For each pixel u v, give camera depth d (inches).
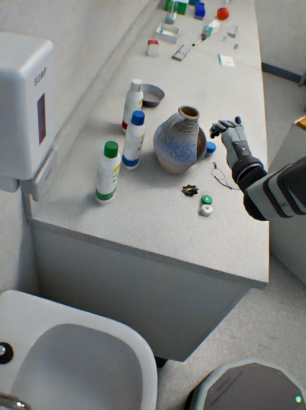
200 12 69.10
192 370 61.23
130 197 36.48
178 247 33.67
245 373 52.58
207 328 44.00
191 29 66.50
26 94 16.64
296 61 131.89
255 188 20.83
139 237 33.63
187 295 38.54
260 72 59.75
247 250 34.81
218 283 35.44
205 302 38.94
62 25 27.27
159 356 55.72
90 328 30.09
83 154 39.20
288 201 18.09
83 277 40.44
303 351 66.47
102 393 31.42
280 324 69.59
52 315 29.93
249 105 51.72
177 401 57.36
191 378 60.28
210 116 47.91
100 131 42.07
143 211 35.64
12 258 32.00
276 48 130.05
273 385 51.86
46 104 19.77
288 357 65.27
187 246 33.91
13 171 20.37
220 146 44.16
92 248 35.40
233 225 36.50
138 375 29.15
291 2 114.77
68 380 31.64
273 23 122.73
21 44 17.03
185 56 58.15
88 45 36.17
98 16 36.06
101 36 39.94
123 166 38.73
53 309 30.29
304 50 127.50
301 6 114.85
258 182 21.42
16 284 35.01
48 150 23.24
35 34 23.07
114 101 46.34
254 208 22.18
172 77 52.79
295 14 117.77
